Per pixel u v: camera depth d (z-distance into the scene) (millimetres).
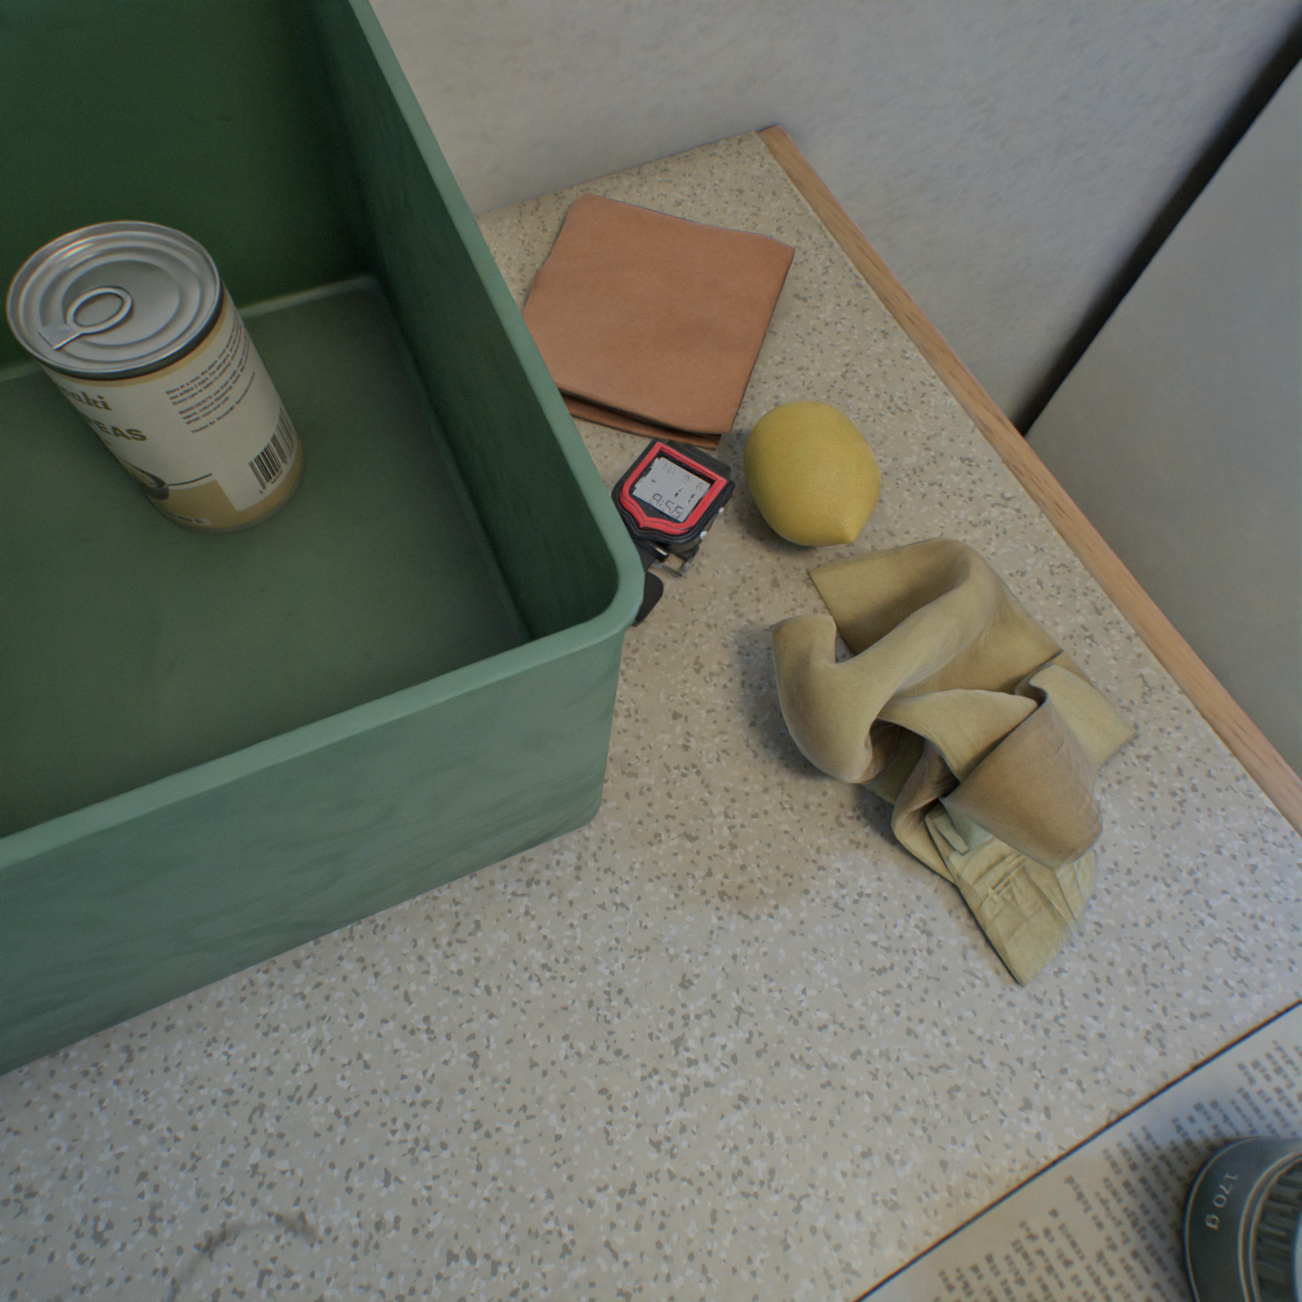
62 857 185
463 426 374
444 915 361
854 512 387
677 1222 321
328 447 448
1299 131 711
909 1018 350
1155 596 998
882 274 511
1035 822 308
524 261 508
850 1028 348
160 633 404
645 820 379
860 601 422
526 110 482
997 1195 328
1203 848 381
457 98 460
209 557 420
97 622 405
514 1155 328
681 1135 332
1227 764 396
